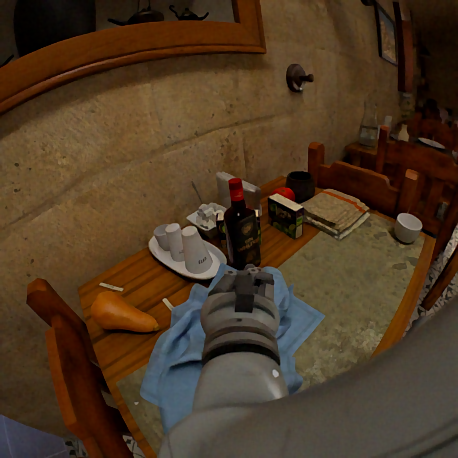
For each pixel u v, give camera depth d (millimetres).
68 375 195
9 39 197
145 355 296
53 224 359
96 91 311
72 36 232
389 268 362
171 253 448
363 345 262
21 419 372
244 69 487
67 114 295
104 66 280
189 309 322
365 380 50
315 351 273
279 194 484
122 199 447
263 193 646
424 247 384
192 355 245
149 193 485
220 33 377
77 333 314
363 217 483
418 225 388
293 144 741
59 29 202
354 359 250
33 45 192
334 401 52
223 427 74
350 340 274
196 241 388
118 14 359
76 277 434
